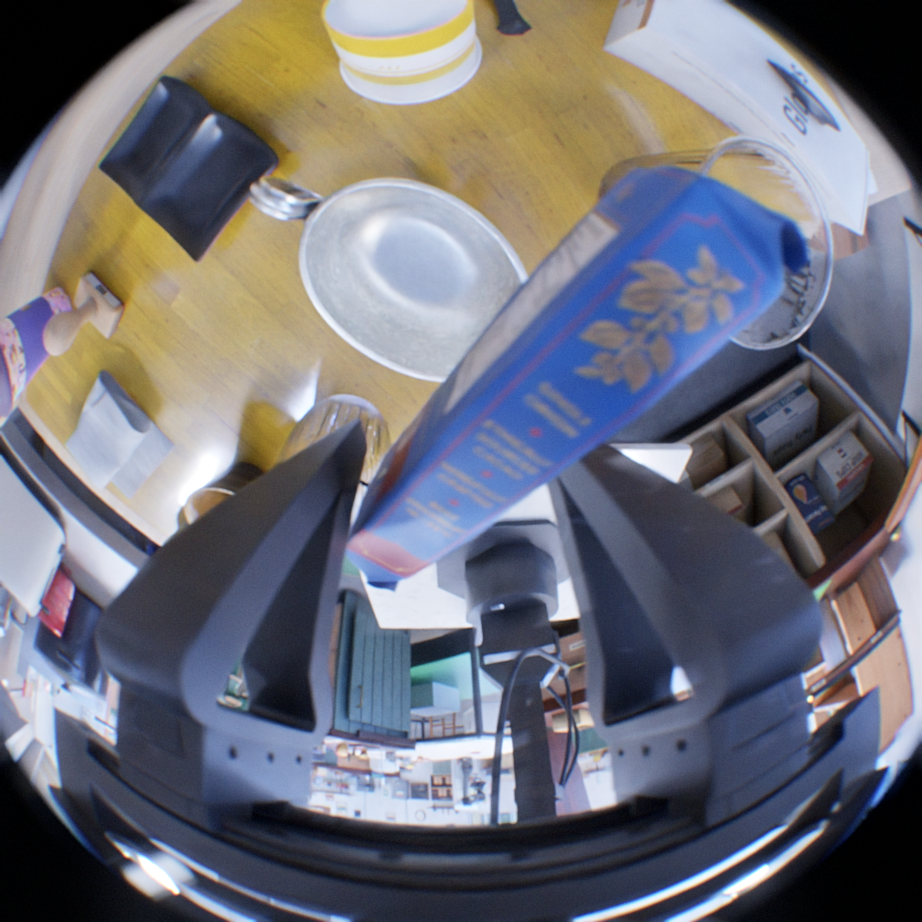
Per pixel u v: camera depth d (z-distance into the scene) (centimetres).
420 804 608.0
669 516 5.1
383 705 180.4
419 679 276.0
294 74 10.7
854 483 81.6
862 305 56.1
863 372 71.7
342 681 174.0
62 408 23.1
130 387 23.6
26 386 19.5
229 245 18.2
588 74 11.8
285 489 6.3
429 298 21.3
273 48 8.4
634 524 5.0
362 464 9.6
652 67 9.7
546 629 44.3
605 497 5.9
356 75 10.2
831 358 91.7
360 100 13.1
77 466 28.8
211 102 10.2
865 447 83.9
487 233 15.3
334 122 13.9
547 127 14.9
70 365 20.3
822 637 87.0
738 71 5.5
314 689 6.3
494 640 44.8
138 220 14.6
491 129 15.1
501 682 39.7
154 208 13.5
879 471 75.9
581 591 7.3
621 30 7.3
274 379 25.3
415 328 20.9
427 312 21.5
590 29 8.7
